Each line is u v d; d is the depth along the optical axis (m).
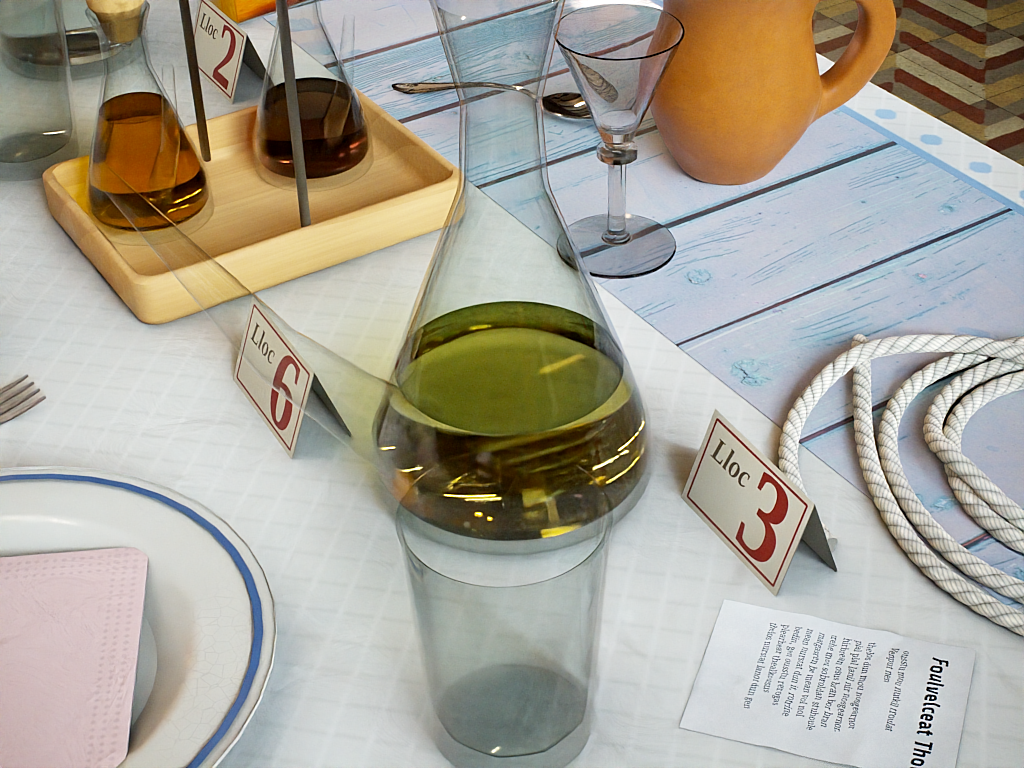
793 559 0.761
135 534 0.756
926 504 0.787
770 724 0.683
